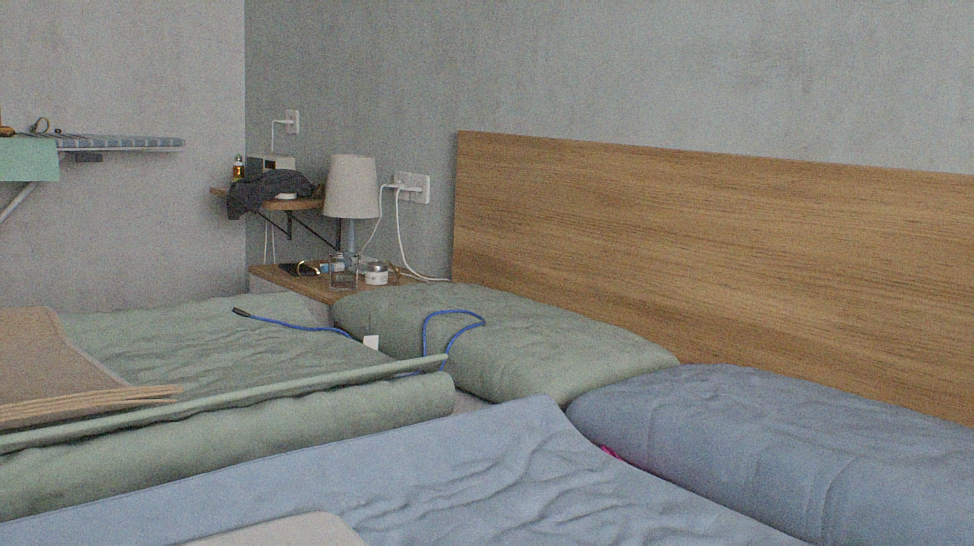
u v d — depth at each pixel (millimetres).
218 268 3405
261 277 2458
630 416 1358
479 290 2045
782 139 1634
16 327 1481
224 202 3373
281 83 3118
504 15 2191
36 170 2525
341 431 1337
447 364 1706
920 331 1426
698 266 1747
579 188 1980
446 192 2434
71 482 1084
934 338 1410
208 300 1742
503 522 985
